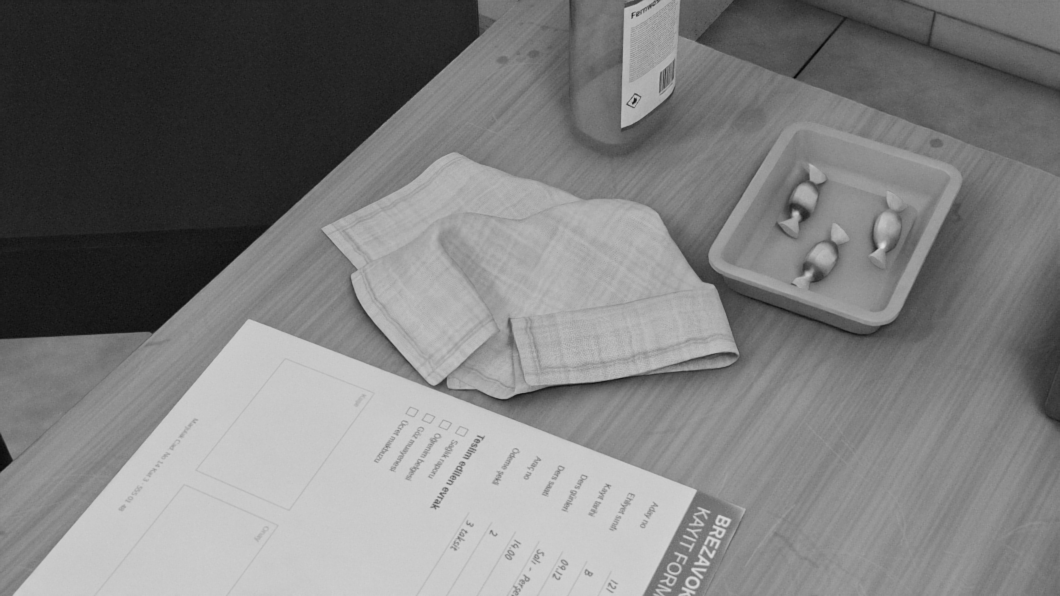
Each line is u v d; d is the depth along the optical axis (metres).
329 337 0.838
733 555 0.735
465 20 1.344
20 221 1.182
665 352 0.804
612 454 0.778
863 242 0.872
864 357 0.818
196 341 0.838
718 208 0.900
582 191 0.913
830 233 0.878
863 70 2.478
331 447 0.785
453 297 0.821
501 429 0.790
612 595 0.721
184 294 1.225
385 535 0.747
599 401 0.802
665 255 0.855
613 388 0.808
